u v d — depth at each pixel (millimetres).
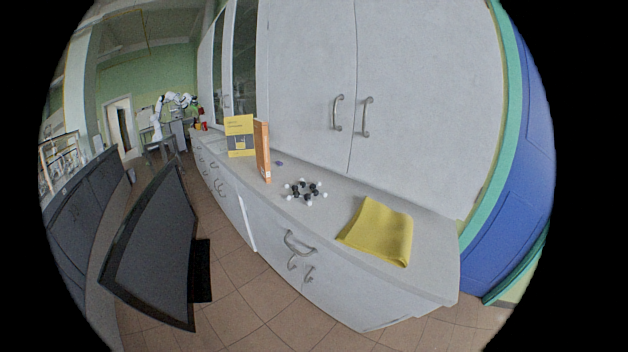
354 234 296
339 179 538
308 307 622
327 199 430
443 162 248
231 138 700
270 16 461
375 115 355
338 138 465
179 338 246
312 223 343
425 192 301
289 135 627
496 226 219
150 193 503
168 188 728
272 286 754
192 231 952
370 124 374
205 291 615
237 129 688
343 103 412
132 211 338
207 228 1160
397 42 229
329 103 446
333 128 467
